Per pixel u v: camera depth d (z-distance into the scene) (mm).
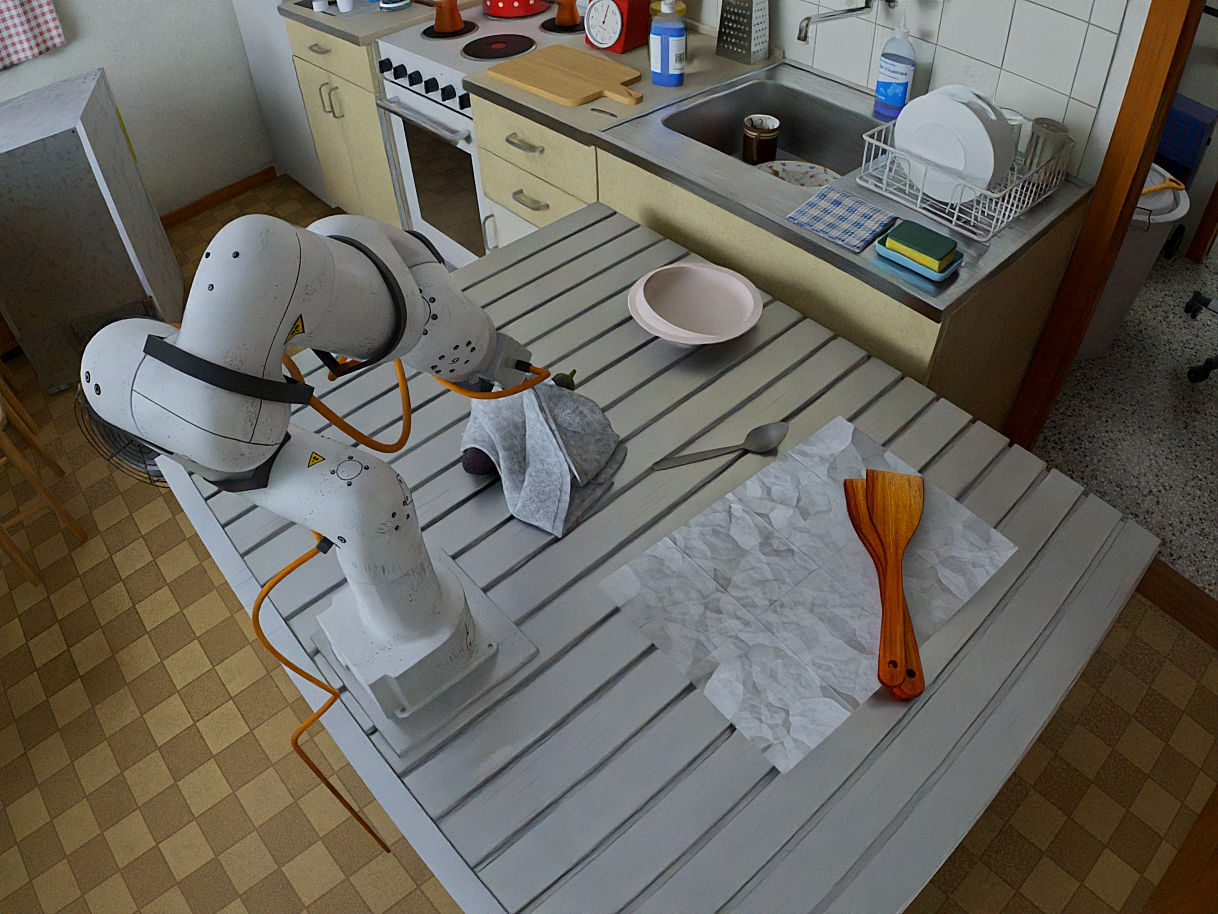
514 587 925
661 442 1071
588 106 1619
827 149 1692
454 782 770
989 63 1420
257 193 3194
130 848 1427
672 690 832
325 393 1162
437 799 758
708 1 1864
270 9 2451
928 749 771
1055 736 1541
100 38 2448
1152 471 2019
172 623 1801
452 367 715
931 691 828
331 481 653
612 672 849
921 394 1118
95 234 2089
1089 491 1982
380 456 1070
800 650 857
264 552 967
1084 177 1400
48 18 2240
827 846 712
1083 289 1517
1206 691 1568
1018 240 1251
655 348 1199
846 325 1311
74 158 1917
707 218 1432
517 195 1882
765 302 1269
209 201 3112
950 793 738
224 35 2772
